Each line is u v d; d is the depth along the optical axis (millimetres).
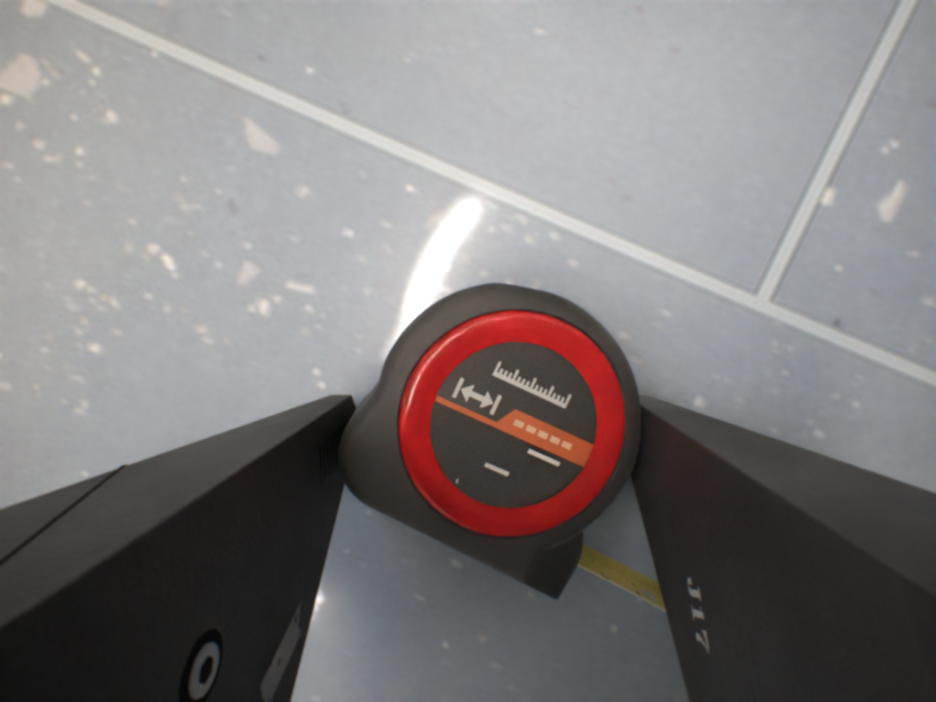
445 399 96
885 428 126
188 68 128
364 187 128
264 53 127
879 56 121
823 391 126
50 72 129
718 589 70
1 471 136
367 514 133
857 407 126
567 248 126
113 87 129
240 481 65
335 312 130
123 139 129
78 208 131
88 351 133
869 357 125
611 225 126
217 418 133
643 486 102
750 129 123
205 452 72
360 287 129
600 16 123
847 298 124
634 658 132
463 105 125
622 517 130
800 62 121
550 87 124
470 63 125
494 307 95
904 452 126
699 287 126
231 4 126
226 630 61
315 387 131
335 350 130
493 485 99
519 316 95
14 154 131
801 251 124
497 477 99
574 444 100
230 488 62
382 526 133
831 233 124
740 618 64
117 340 133
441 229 127
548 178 125
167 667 50
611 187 125
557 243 126
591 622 132
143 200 130
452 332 95
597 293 127
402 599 134
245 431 84
